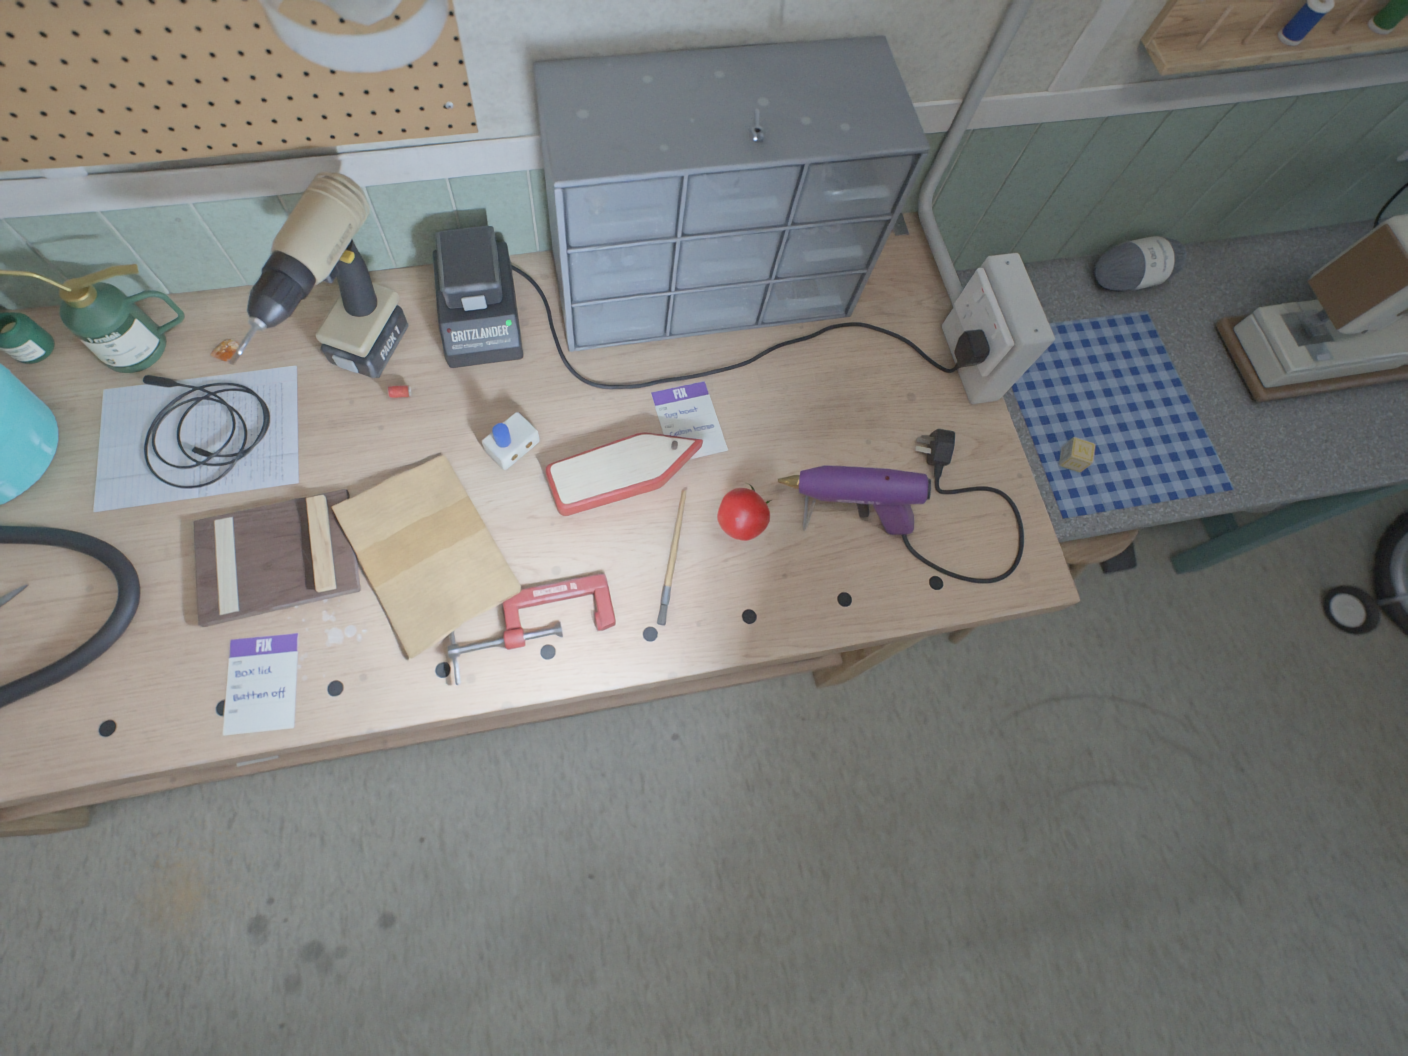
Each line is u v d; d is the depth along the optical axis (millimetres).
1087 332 1297
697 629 902
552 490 925
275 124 797
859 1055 1523
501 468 959
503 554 918
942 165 1049
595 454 942
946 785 1726
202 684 839
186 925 1523
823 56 839
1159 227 1322
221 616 857
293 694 842
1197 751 1793
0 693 805
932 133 1017
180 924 1523
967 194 1145
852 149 792
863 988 1567
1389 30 948
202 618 855
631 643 890
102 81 724
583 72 805
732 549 941
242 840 1585
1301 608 1945
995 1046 1546
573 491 922
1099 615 1900
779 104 808
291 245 781
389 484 926
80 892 1532
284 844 1588
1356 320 1107
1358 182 1317
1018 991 1585
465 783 1657
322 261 800
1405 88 1124
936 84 947
